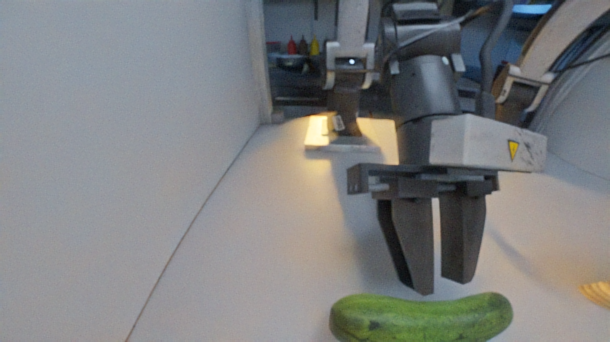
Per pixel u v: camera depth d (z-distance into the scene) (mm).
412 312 125
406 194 124
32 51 80
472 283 175
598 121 324
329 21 1416
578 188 289
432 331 115
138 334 134
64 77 90
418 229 129
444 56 152
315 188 303
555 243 198
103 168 124
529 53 273
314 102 1131
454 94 136
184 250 212
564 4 224
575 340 126
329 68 331
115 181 135
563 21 231
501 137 85
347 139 401
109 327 117
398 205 129
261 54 406
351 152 390
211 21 247
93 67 105
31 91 80
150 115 170
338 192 295
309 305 170
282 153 387
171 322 148
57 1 87
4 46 75
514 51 1290
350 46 318
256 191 297
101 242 120
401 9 147
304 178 323
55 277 89
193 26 211
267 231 238
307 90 1092
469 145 80
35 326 85
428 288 124
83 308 102
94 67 106
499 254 198
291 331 151
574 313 139
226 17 286
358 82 353
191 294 172
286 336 148
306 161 364
